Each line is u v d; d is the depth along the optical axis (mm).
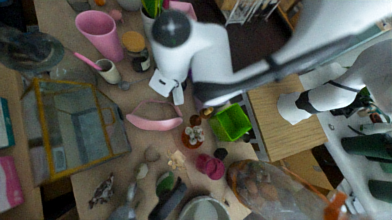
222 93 223
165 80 317
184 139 426
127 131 439
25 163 309
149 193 402
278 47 2167
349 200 1066
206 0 2001
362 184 701
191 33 185
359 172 724
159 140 460
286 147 572
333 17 134
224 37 235
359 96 792
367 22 134
